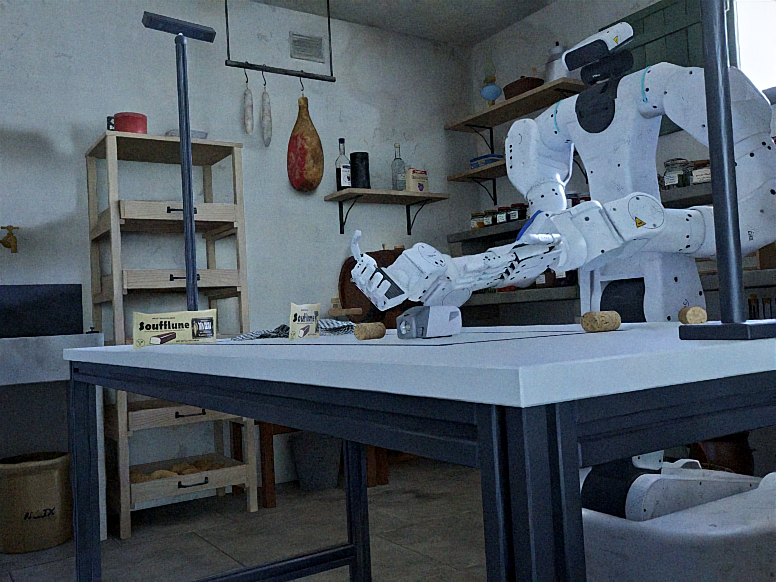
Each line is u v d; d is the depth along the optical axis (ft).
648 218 3.946
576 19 12.539
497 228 12.913
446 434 1.600
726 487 5.207
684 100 4.569
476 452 1.477
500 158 13.696
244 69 11.334
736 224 1.902
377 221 13.362
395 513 9.776
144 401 10.786
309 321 3.946
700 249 4.134
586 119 5.243
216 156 10.978
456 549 8.168
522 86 12.741
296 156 11.563
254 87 12.194
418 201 13.377
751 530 4.477
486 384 1.397
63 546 9.157
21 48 10.303
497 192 14.299
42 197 10.319
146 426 9.502
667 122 10.945
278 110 12.408
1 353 8.657
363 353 2.124
